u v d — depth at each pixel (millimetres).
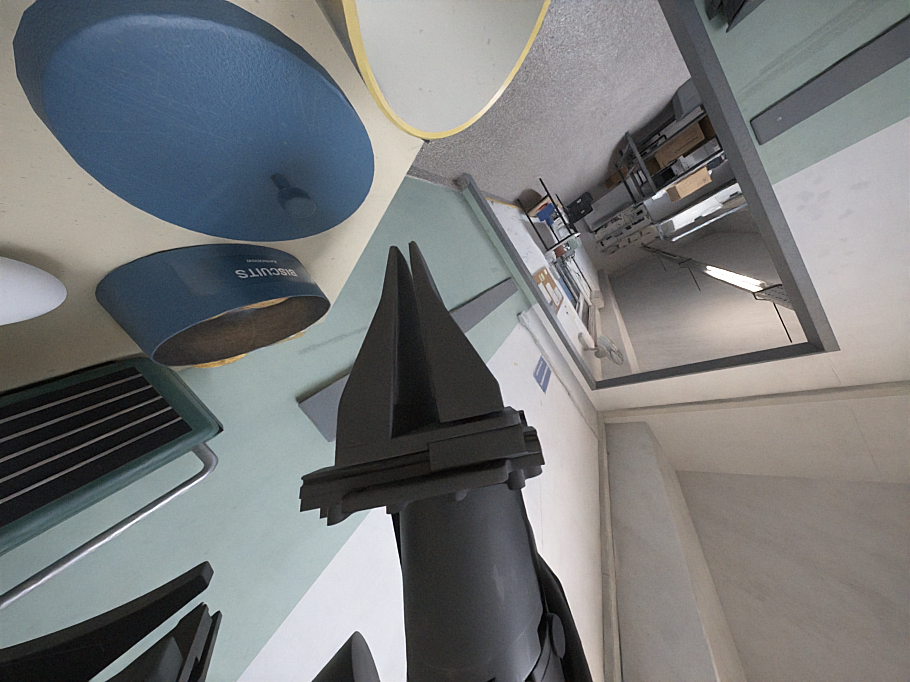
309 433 438
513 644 61
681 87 2408
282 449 402
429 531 69
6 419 182
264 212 164
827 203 866
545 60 1054
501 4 83
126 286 154
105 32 73
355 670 116
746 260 3888
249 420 386
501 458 61
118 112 88
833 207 864
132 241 145
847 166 812
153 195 118
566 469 1101
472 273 1204
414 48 97
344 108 133
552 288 2366
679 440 1590
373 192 230
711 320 3012
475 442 58
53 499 184
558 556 813
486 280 1295
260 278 192
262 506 359
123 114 90
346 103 132
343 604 381
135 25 75
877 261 868
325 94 121
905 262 839
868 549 1013
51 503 183
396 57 94
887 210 811
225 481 342
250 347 270
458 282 1063
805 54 760
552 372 1467
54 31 71
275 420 410
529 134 1551
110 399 217
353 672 114
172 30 79
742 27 794
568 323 2307
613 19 1067
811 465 1266
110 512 271
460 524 69
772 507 1280
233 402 381
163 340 159
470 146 1303
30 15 70
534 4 77
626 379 1635
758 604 1046
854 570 989
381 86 81
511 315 1354
